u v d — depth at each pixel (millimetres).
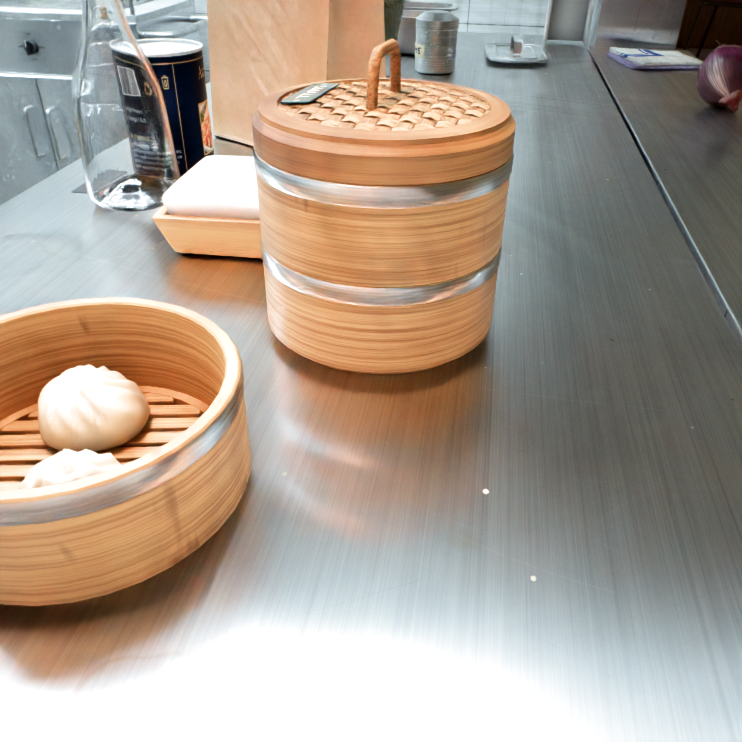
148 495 261
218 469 291
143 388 383
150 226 603
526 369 426
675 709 247
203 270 533
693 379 419
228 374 304
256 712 244
